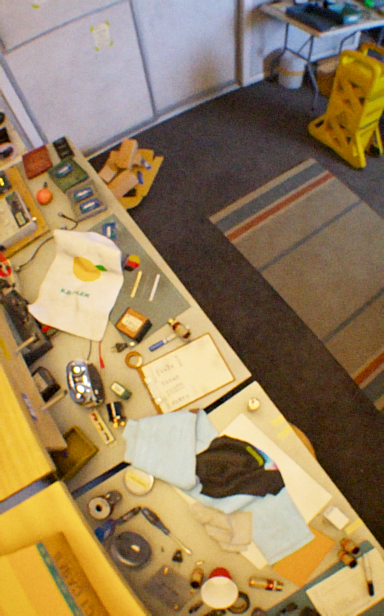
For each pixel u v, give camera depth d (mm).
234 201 2195
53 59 1672
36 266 1095
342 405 1696
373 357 1766
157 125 2527
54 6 1398
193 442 827
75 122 2138
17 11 1309
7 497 463
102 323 993
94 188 1191
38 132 2022
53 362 971
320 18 1856
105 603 394
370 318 1846
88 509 790
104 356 967
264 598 705
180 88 2425
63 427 902
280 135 2399
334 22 1831
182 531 786
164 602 711
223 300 1953
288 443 847
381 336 1804
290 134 2399
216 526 769
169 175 2317
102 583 406
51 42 1574
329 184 2198
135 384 933
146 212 2213
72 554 416
